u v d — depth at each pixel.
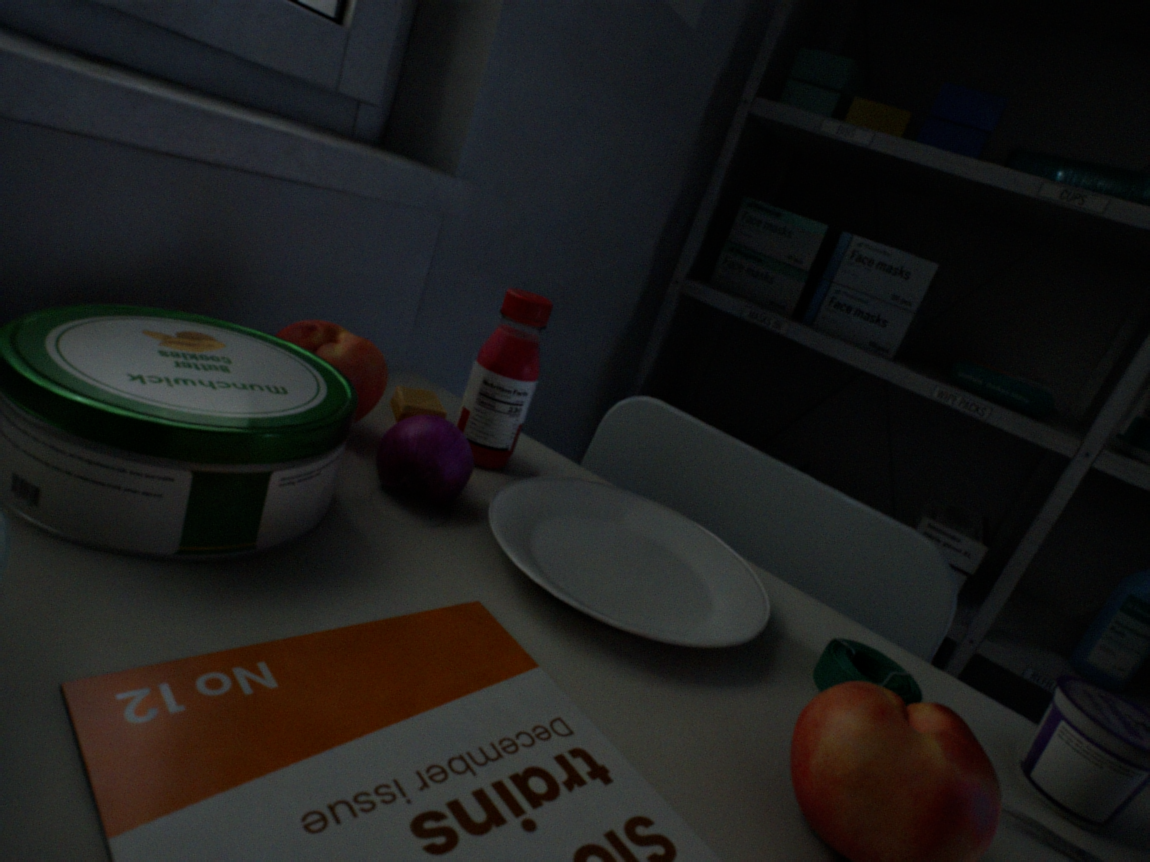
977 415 1.274
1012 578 1.279
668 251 1.582
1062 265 1.532
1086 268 1.513
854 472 1.784
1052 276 1.542
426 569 0.464
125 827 0.250
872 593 0.641
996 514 1.645
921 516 1.462
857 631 0.595
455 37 0.915
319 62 0.834
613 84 1.138
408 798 0.299
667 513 0.630
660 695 0.427
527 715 0.368
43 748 0.271
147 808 0.259
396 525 0.500
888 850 0.324
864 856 0.332
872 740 0.331
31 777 0.260
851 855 0.338
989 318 1.607
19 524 0.374
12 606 0.325
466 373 1.159
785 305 1.493
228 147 0.636
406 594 0.432
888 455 1.741
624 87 1.166
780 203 1.794
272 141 0.667
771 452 1.724
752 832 0.352
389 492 0.539
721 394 1.924
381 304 0.934
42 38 0.640
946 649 1.730
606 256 1.365
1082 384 1.539
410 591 0.436
